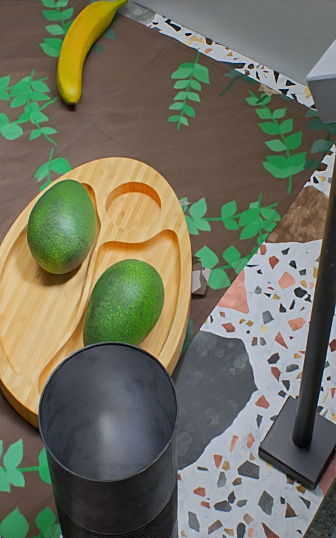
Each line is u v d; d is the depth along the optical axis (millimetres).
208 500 865
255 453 890
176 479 740
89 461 822
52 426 731
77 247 949
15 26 1226
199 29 1212
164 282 983
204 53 1197
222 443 896
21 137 1117
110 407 777
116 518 695
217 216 1049
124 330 894
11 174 1085
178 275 986
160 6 1228
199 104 1145
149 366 720
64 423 754
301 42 1125
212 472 880
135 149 1104
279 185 1073
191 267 978
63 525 751
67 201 957
